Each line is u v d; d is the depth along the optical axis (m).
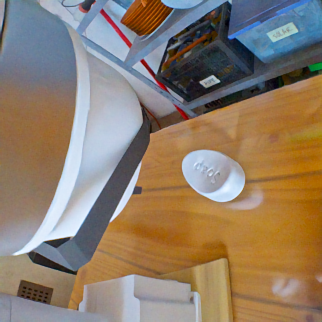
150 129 2.088
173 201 0.353
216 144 0.335
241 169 0.266
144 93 1.933
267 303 0.183
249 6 0.795
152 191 0.405
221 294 0.215
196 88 1.138
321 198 0.191
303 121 0.240
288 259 0.190
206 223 0.287
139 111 0.101
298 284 0.171
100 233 0.067
